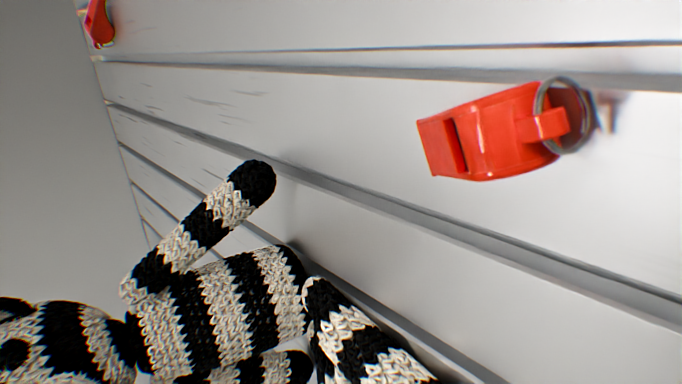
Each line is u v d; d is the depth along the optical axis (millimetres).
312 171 276
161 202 586
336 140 222
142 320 260
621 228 124
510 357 173
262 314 271
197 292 267
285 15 224
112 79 595
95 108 684
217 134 349
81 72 664
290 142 260
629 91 112
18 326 240
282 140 267
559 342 153
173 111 423
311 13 207
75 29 649
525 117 113
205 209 259
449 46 152
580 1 115
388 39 173
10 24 609
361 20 182
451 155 138
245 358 284
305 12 210
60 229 692
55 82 650
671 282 118
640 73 121
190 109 382
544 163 119
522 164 118
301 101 237
